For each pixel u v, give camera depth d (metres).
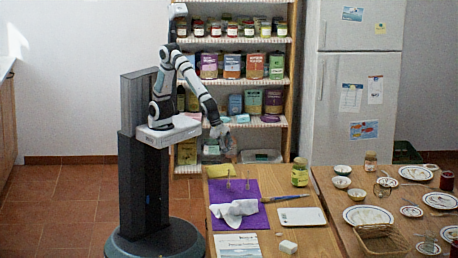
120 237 4.582
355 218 3.865
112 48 5.903
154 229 4.652
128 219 4.521
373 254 3.446
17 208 5.434
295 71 6.086
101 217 5.343
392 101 5.446
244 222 3.762
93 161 6.158
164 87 4.231
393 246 3.608
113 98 6.024
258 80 5.766
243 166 4.387
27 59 5.871
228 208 3.740
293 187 4.148
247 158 6.146
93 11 5.804
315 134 5.471
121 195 4.521
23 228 5.170
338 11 5.214
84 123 6.066
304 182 4.135
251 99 6.003
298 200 4.005
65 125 6.057
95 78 5.963
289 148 5.915
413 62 6.149
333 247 3.564
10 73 5.734
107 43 5.888
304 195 4.039
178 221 4.784
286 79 5.804
